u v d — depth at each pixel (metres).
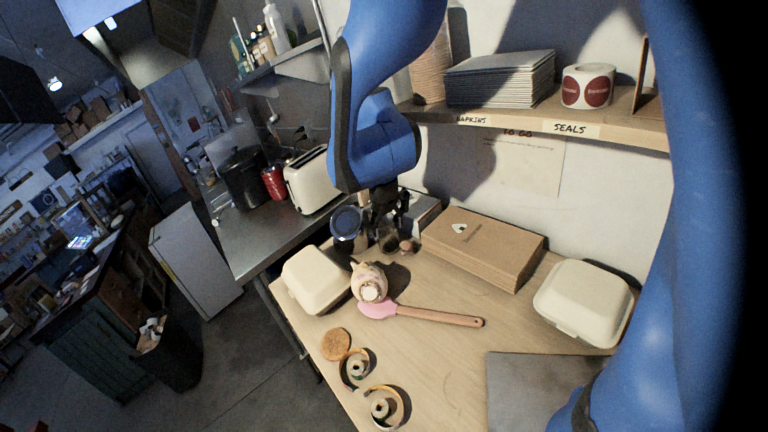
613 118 0.231
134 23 2.059
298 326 0.676
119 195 4.039
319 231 1.365
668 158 0.257
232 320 2.208
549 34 0.334
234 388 1.673
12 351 3.986
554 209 0.474
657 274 0.145
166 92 4.565
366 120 0.475
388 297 0.614
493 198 0.607
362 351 0.541
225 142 1.745
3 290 4.285
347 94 0.309
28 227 5.778
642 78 0.216
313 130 1.251
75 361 1.575
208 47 2.176
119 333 1.731
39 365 3.059
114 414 1.867
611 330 0.306
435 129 0.664
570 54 0.322
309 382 1.508
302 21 0.888
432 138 0.690
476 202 0.663
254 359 1.799
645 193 0.305
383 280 0.582
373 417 0.441
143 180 5.703
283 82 1.293
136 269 2.498
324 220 1.069
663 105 0.088
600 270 0.362
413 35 0.236
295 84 1.197
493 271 0.511
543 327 0.415
